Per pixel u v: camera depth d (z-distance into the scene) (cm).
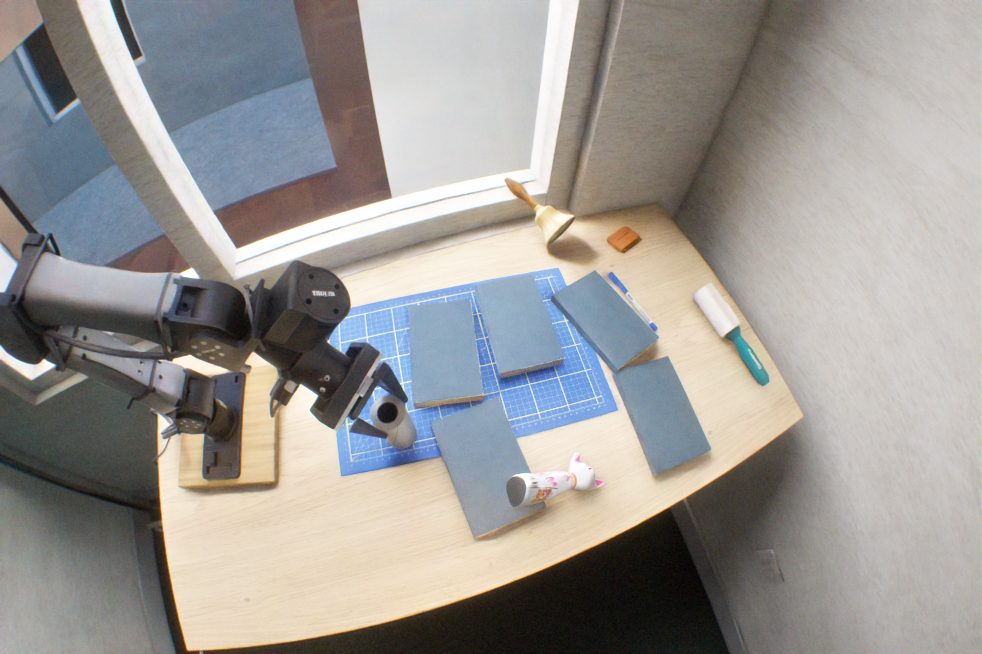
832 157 44.9
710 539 112.7
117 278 23.8
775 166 58.0
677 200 87.2
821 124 44.1
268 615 41.7
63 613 49.7
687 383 62.0
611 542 128.4
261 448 52.5
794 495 73.2
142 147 34.3
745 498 92.3
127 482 104.8
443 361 60.1
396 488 52.6
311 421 56.8
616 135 63.3
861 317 49.2
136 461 95.1
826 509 62.9
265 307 32.8
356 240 68.0
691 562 123.3
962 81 14.8
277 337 31.7
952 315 30.1
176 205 44.6
